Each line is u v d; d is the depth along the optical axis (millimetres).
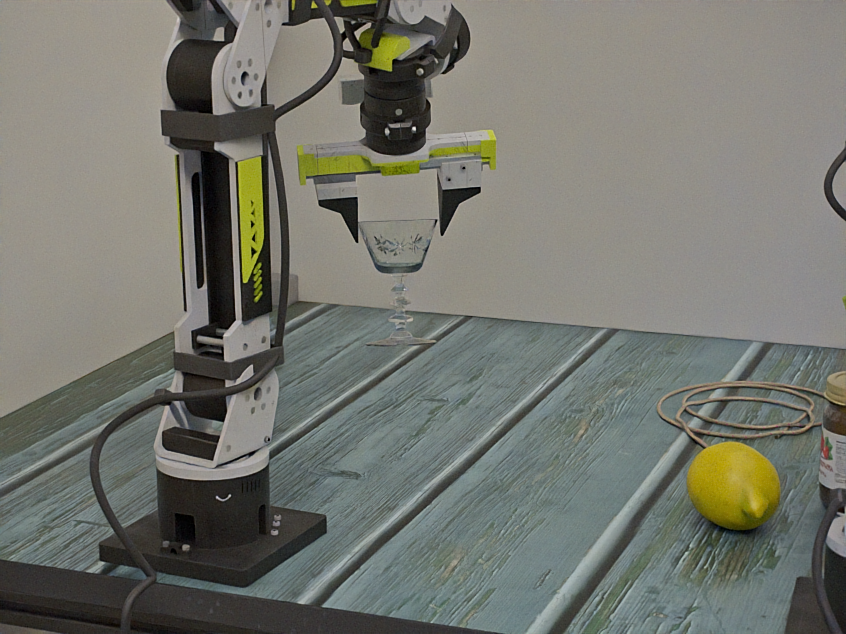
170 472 1527
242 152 1495
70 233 2038
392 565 1538
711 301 2247
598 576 1514
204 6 1515
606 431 1892
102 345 2125
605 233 2274
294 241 2423
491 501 1689
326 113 2366
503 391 2032
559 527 1624
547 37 2243
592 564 1540
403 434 1882
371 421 1925
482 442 1857
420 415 1946
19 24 1910
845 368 2121
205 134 1474
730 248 2224
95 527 1624
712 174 2211
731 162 2200
